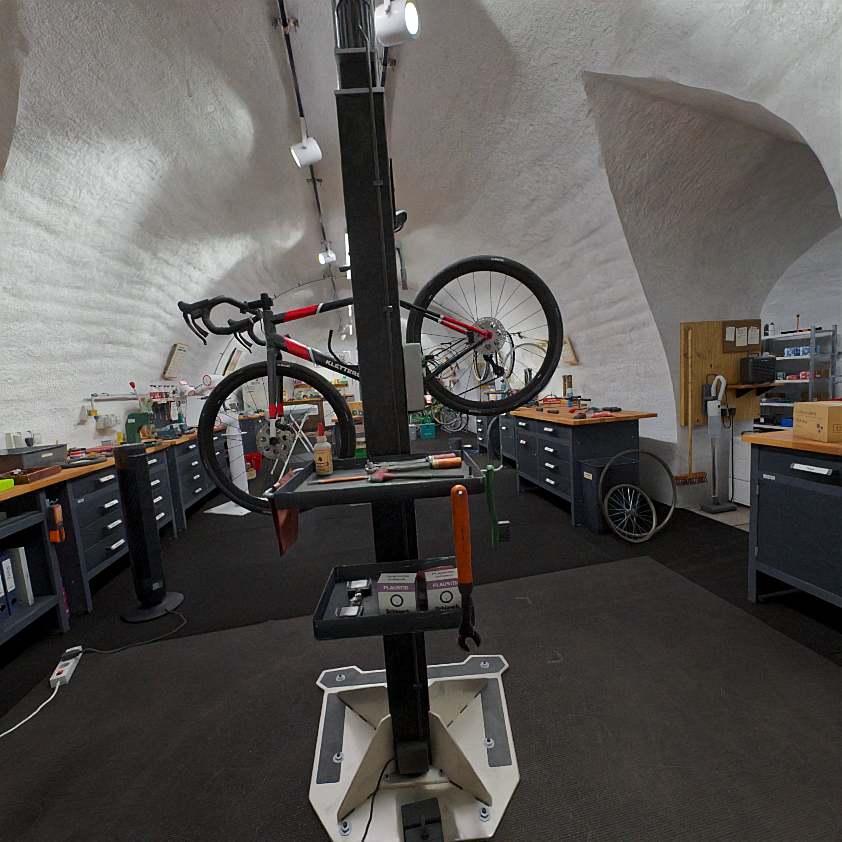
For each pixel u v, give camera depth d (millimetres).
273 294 6300
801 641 1656
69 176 2221
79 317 3039
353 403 5840
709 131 2285
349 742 1323
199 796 1187
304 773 1238
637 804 1079
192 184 2933
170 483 3581
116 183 2493
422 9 1937
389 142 3010
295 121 2725
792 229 2955
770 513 1825
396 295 1060
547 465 3356
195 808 1152
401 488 771
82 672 1779
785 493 1752
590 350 4083
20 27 1551
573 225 3132
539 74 2151
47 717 1531
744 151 2376
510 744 1274
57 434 3145
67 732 1453
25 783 1262
